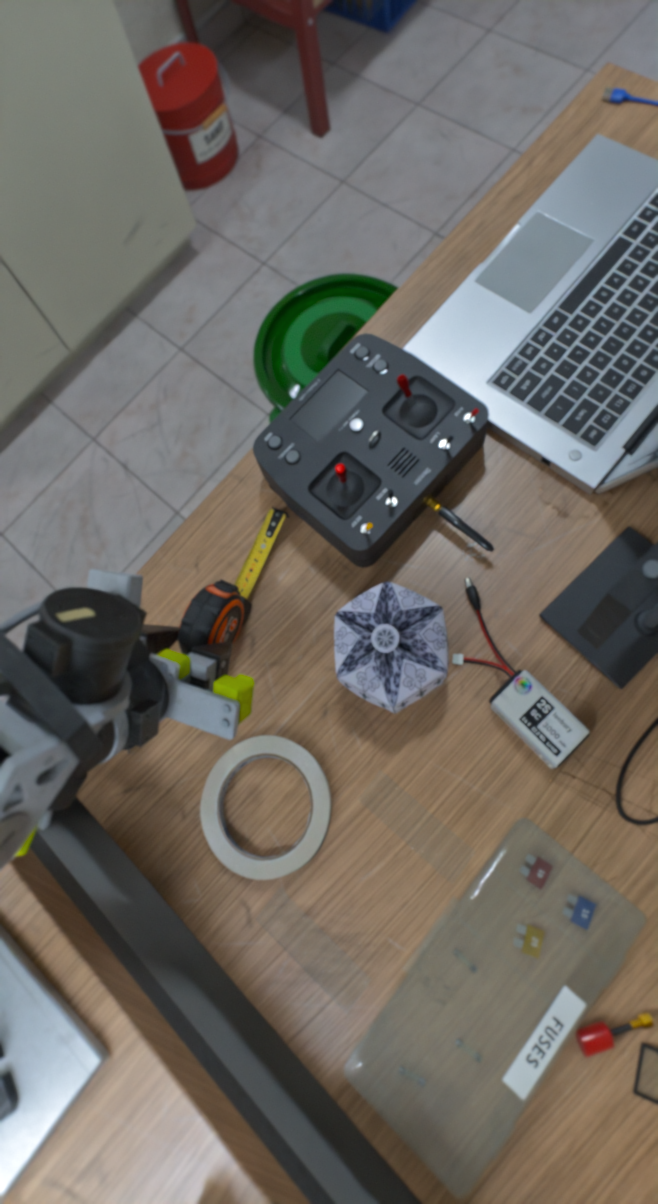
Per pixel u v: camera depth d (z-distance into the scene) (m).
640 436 0.582
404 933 0.506
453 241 0.703
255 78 1.921
